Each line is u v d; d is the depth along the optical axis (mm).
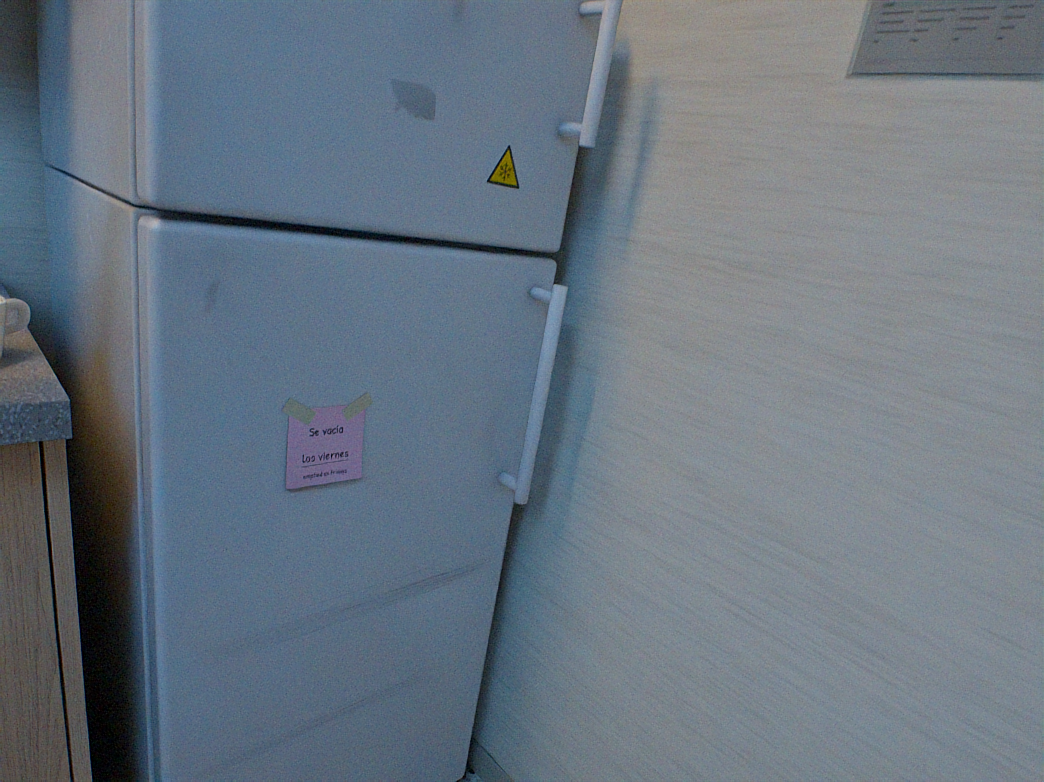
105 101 643
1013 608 635
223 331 650
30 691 695
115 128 624
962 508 659
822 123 720
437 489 941
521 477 982
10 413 564
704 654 906
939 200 646
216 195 602
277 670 850
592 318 992
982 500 646
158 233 580
